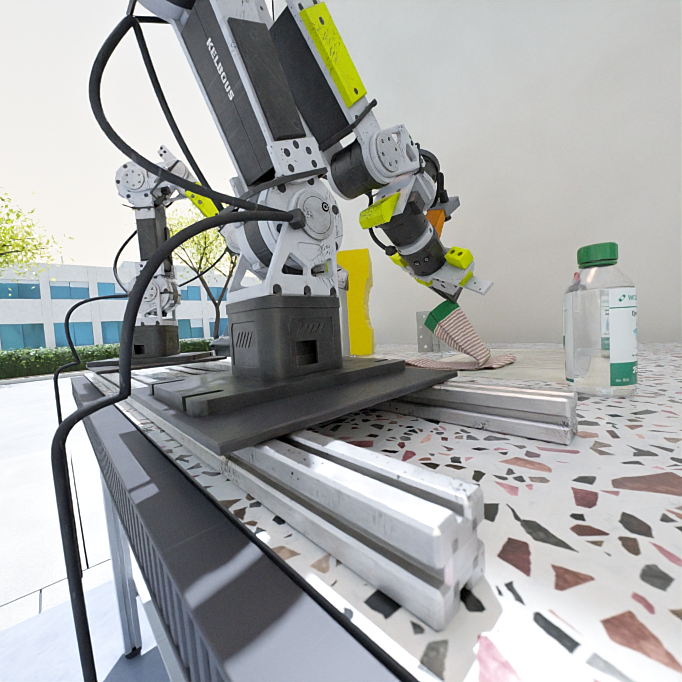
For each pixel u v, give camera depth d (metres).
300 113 0.337
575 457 0.176
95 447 0.350
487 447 0.199
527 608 0.086
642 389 0.314
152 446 0.248
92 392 0.537
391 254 0.434
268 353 0.241
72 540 0.178
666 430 0.205
